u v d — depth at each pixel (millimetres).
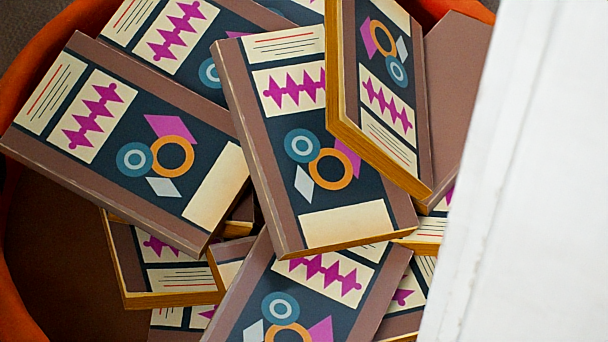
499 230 552
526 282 574
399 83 1229
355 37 1201
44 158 1199
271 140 1184
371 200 1186
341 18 1205
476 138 607
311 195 1174
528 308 589
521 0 532
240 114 1186
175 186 1191
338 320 1156
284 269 1173
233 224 1219
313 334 1146
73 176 1193
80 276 1300
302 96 1207
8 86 1276
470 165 624
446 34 1309
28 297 1288
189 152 1201
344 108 1146
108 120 1211
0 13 1467
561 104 480
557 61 463
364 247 1198
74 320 1280
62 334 1273
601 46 451
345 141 1152
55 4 1474
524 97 501
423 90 1258
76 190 1196
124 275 1197
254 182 1176
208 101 1216
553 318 588
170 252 1228
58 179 1197
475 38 1300
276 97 1201
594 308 572
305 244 1156
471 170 627
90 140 1205
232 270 1182
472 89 1264
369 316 1163
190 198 1187
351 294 1172
